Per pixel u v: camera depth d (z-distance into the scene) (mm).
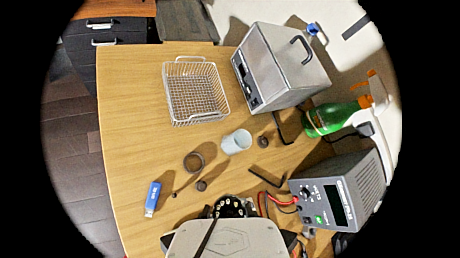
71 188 800
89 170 880
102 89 286
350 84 410
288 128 432
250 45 351
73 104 965
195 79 375
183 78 363
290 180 353
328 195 270
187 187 284
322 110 397
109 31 618
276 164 375
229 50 457
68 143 878
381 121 351
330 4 402
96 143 948
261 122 404
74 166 851
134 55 337
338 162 337
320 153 448
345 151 451
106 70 302
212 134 340
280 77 295
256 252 105
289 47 333
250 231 134
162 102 324
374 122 343
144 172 266
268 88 327
